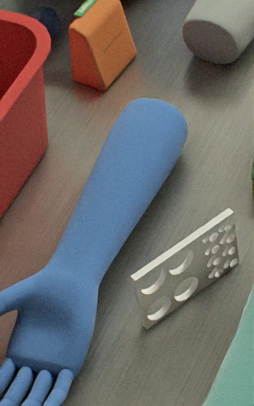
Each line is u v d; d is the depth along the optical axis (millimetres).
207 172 1313
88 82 1414
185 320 1186
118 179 1228
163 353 1163
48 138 1375
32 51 1293
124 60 1427
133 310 1201
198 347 1163
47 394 1148
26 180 1330
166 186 1306
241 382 1059
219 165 1317
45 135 1341
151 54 1449
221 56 1404
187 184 1304
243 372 1066
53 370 1139
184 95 1396
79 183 1324
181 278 1168
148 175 1241
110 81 1414
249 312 1113
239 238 1246
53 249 1265
